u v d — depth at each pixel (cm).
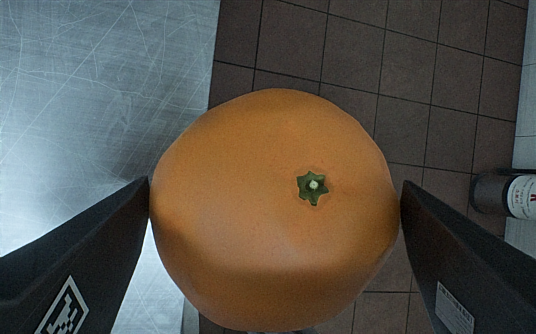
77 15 26.2
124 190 11.5
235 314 10.7
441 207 10.7
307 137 11.2
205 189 10.5
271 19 121.4
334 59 128.7
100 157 26.8
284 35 122.9
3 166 25.0
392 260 137.6
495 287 8.1
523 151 151.5
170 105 28.2
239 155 10.7
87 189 26.6
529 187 128.5
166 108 28.1
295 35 124.1
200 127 11.6
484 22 149.0
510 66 153.7
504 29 152.3
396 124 137.1
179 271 10.9
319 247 10.6
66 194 26.2
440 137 143.3
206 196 10.4
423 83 140.4
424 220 10.8
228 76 117.4
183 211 10.6
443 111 143.6
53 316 8.3
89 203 26.6
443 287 10.0
